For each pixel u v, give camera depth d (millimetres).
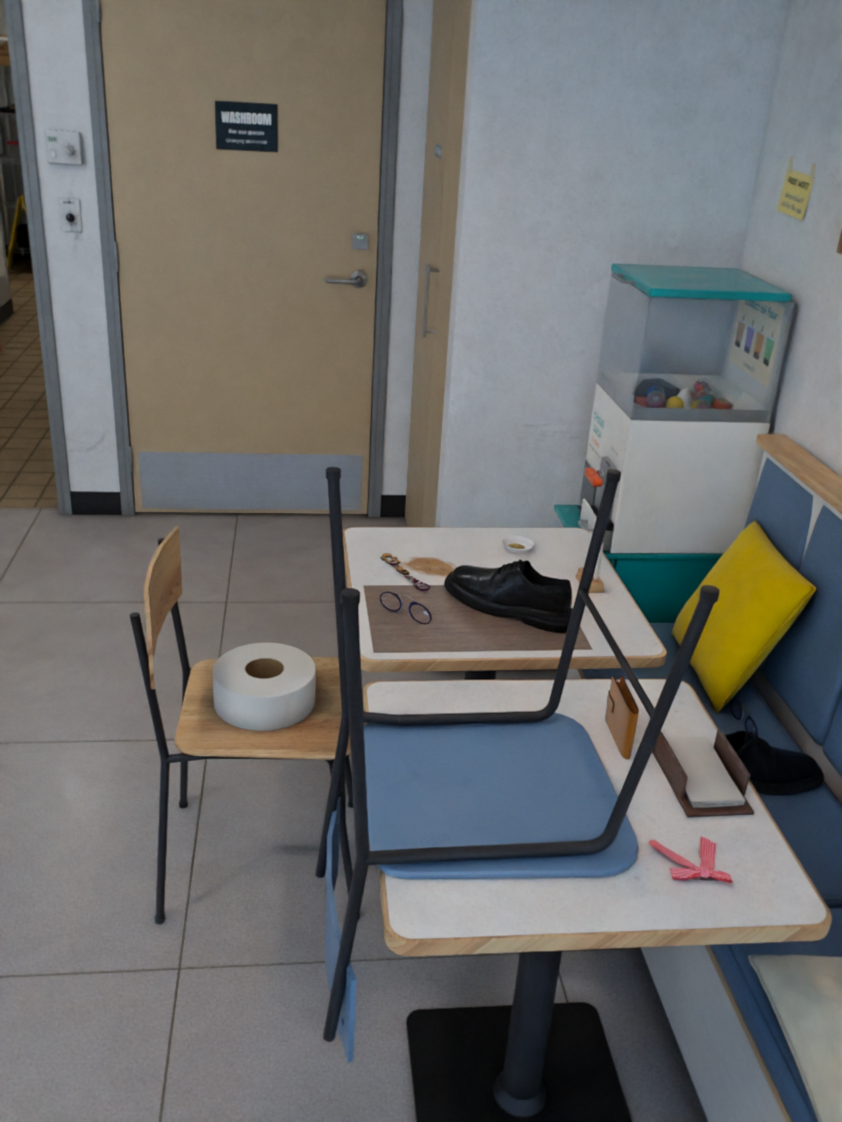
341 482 4254
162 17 3435
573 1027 2046
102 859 2416
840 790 2144
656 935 1325
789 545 2344
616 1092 1920
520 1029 1791
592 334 2827
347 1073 1941
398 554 2303
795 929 1346
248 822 2562
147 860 2421
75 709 2956
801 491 2311
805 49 2425
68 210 3669
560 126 2576
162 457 4120
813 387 2383
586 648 1970
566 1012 2078
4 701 2971
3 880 2337
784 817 1980
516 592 2037
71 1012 2029
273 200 3732
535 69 2511
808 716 2207
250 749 2095
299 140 3652
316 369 4030
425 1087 1907
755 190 2686
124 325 3873
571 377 2876
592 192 2657
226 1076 1921
